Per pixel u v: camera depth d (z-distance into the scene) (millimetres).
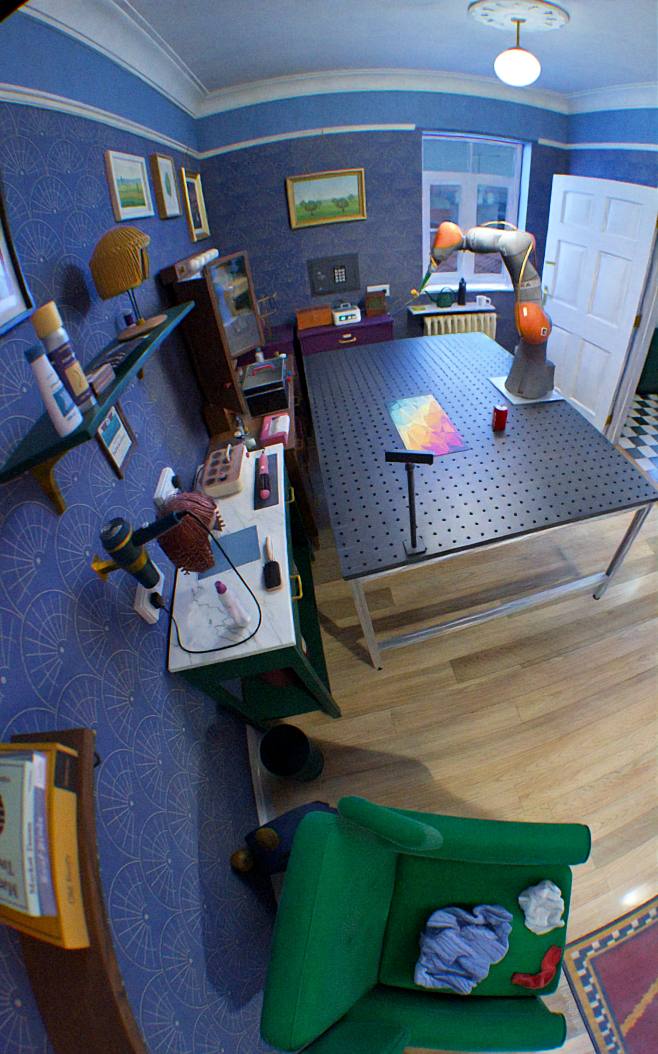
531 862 831
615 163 1578
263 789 1362
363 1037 442
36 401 506
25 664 425
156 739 799
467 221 2435
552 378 1881
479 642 1908
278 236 2054
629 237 1758
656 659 1823
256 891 940
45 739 350
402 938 792
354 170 1793
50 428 474
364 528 1307
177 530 866
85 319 658
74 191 417
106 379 543
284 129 1400
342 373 2076
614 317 2223
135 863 507
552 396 1896
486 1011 598
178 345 1397
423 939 773
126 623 817
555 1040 458
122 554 697
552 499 1404
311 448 2910
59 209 392
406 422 1712
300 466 1885
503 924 777
